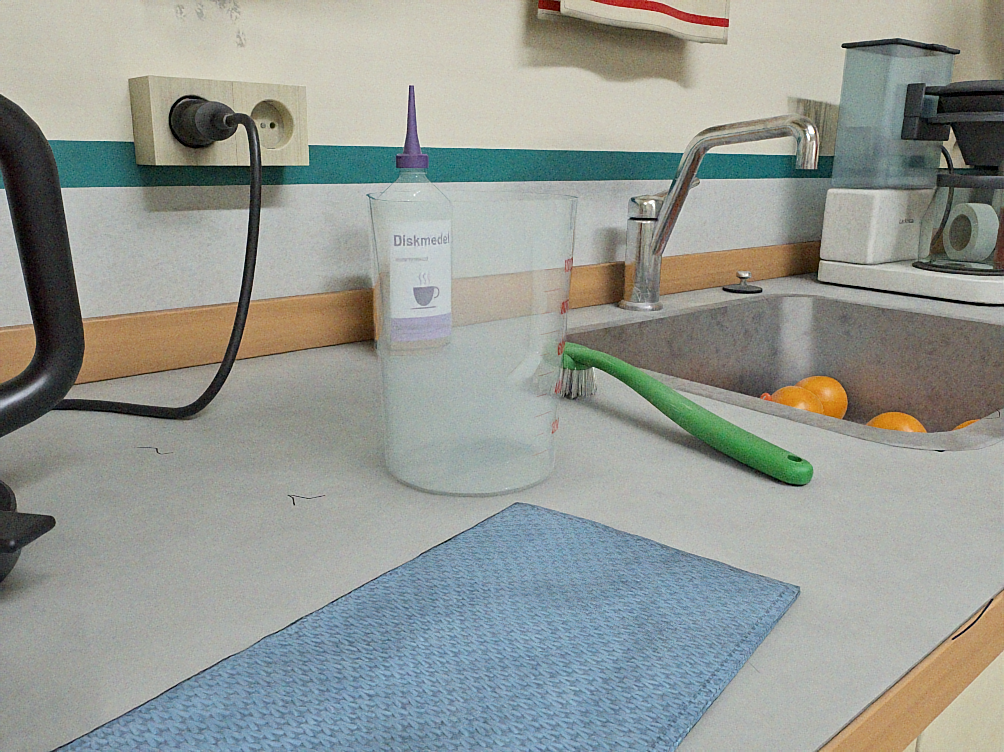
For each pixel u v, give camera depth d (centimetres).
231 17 68.9
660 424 57.8
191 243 70.6
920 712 31.5
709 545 39.9
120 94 64.6
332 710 27.0
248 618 33.1
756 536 40.9
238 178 72.1
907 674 30.2
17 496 44.2
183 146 64.2
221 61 69.1
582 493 45.8
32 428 54.9
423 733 26.1
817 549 39.7
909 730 31.1
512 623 32.2
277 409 59.8
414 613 32.8
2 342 61.0
